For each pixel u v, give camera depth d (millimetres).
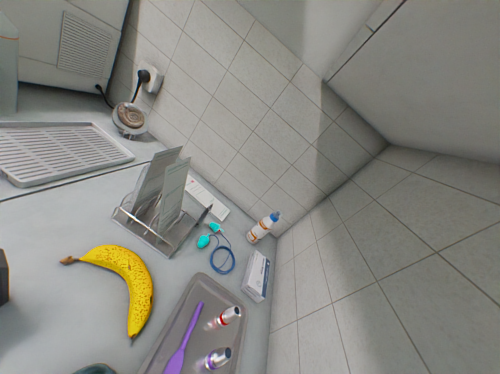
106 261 301
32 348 213
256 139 642
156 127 721
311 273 447
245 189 729
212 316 371
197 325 341
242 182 721
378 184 467
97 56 580
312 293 400
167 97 664
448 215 278
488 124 224
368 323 268
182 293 367
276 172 670
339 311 319
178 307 326
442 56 194
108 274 311
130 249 364
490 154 266
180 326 323
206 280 407
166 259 397
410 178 392
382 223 372
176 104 665
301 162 634
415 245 289
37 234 290
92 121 568
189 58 595
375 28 229
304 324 361
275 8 500
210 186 742
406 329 228
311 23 493
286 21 504
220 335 354
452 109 247
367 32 244
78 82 589
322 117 566
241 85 588
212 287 410
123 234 377
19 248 266
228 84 596
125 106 588
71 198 362
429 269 251
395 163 469
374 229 378
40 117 455
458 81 205
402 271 278
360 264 349
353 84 402
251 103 601
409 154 448
